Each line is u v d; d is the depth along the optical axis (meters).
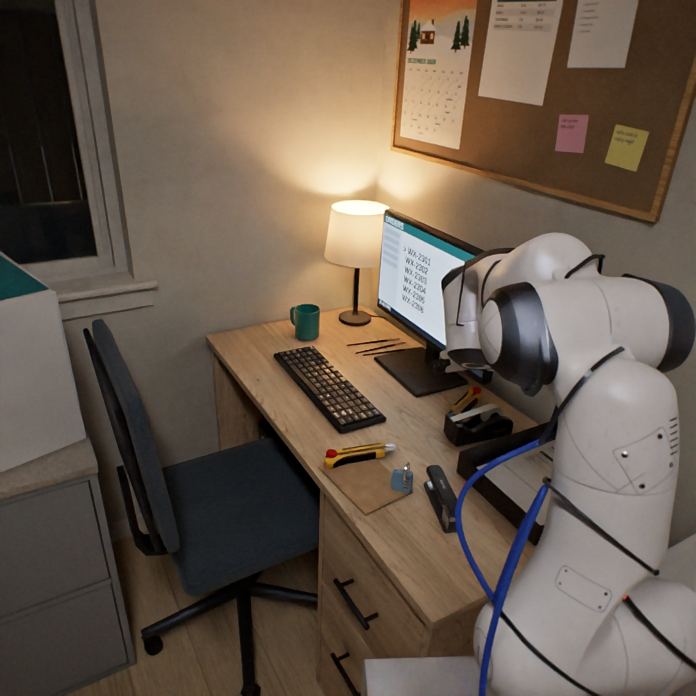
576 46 1.194
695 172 1.052
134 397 1.078
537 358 0.554
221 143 1.642
